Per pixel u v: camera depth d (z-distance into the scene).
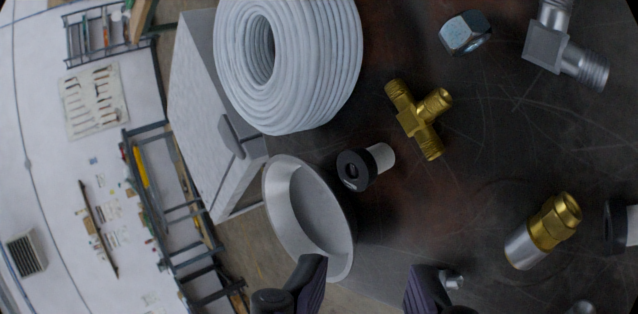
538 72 0.139
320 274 0.122
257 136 0.614
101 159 3.850
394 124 0.239
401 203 0.259
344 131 0.286
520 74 0.149
